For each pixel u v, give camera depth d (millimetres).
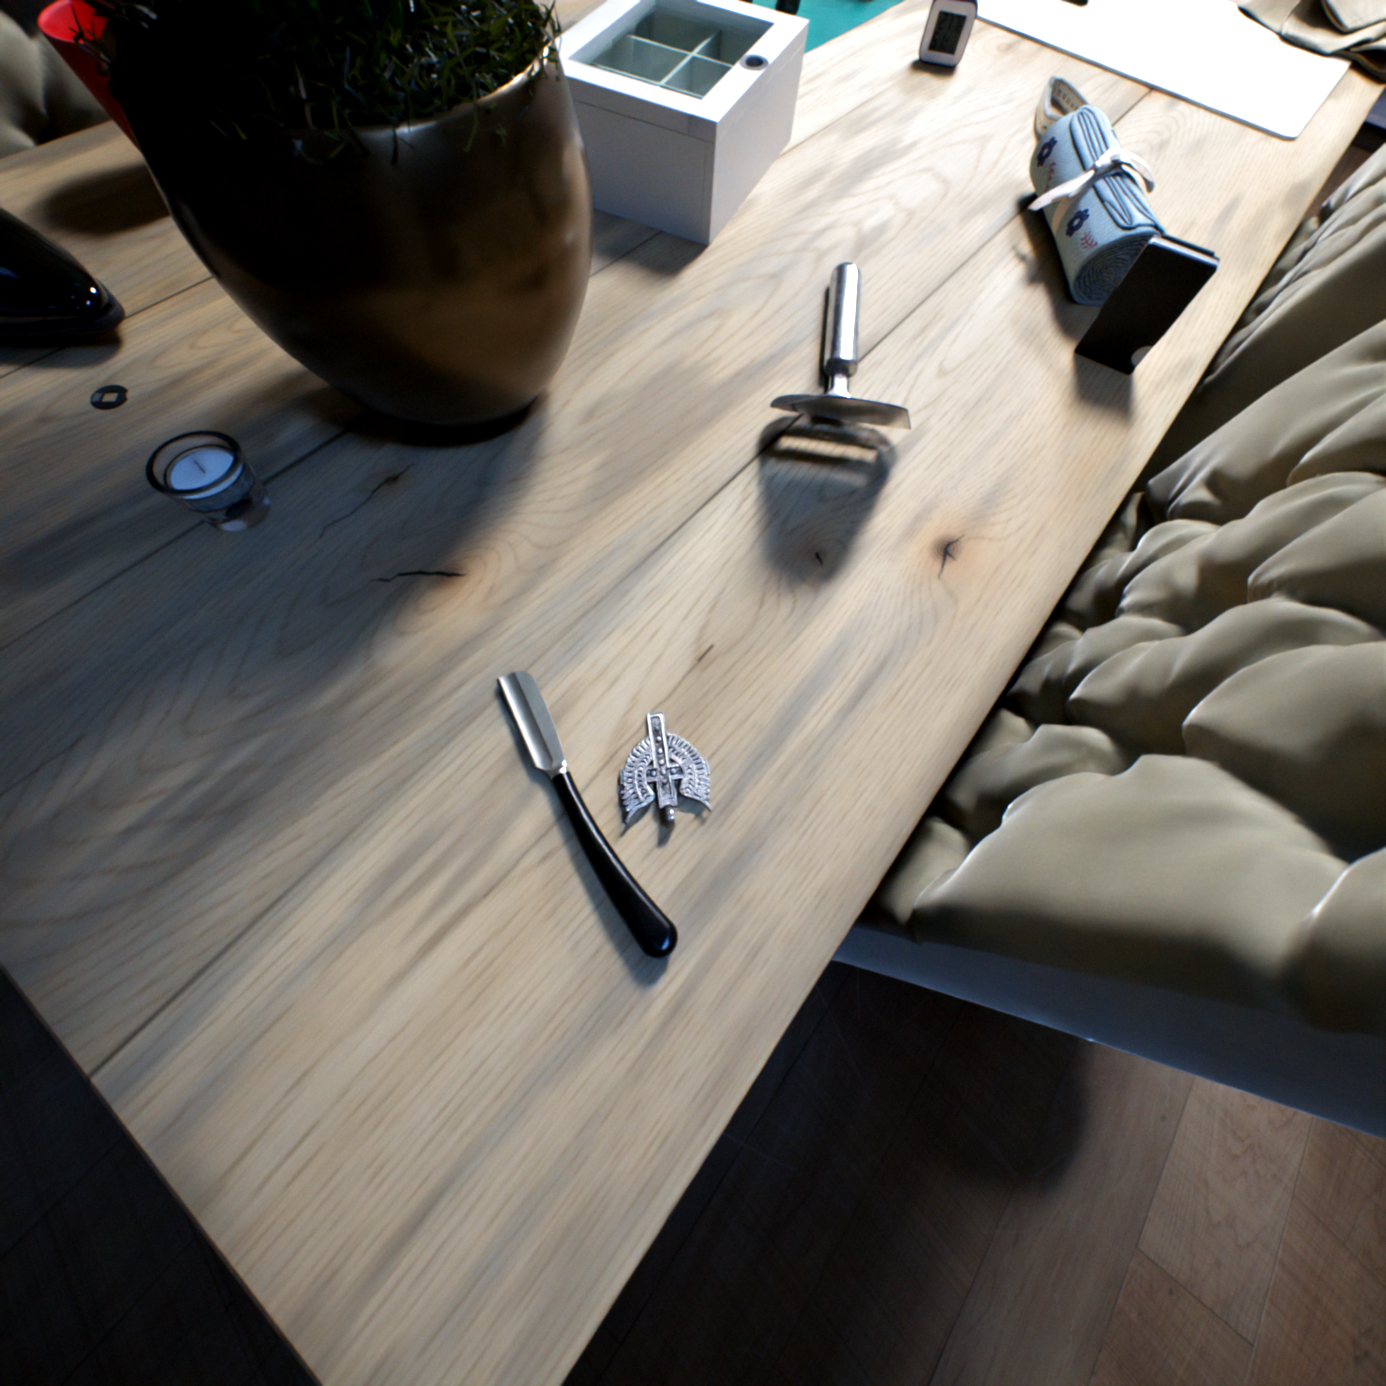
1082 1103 940
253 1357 761
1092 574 491
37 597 344
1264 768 225
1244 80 746
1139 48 765
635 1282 816
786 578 385
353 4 248
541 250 298
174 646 337
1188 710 290
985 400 470
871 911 391
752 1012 279
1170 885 204
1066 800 290
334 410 420
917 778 334
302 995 270
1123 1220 881
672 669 352
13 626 336
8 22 540
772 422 444
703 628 365
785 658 360
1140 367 500
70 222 486
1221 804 220
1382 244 434
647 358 464
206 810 301
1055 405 473
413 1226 239
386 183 246
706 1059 270
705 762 325
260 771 311
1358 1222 899
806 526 404
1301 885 179
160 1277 787
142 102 234
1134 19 805
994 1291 837
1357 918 151
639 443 426
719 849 310
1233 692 256
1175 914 194
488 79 265
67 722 315
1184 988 190
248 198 246
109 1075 253
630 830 311
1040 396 476
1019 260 554
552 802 314
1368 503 266
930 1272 841
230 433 405
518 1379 223
